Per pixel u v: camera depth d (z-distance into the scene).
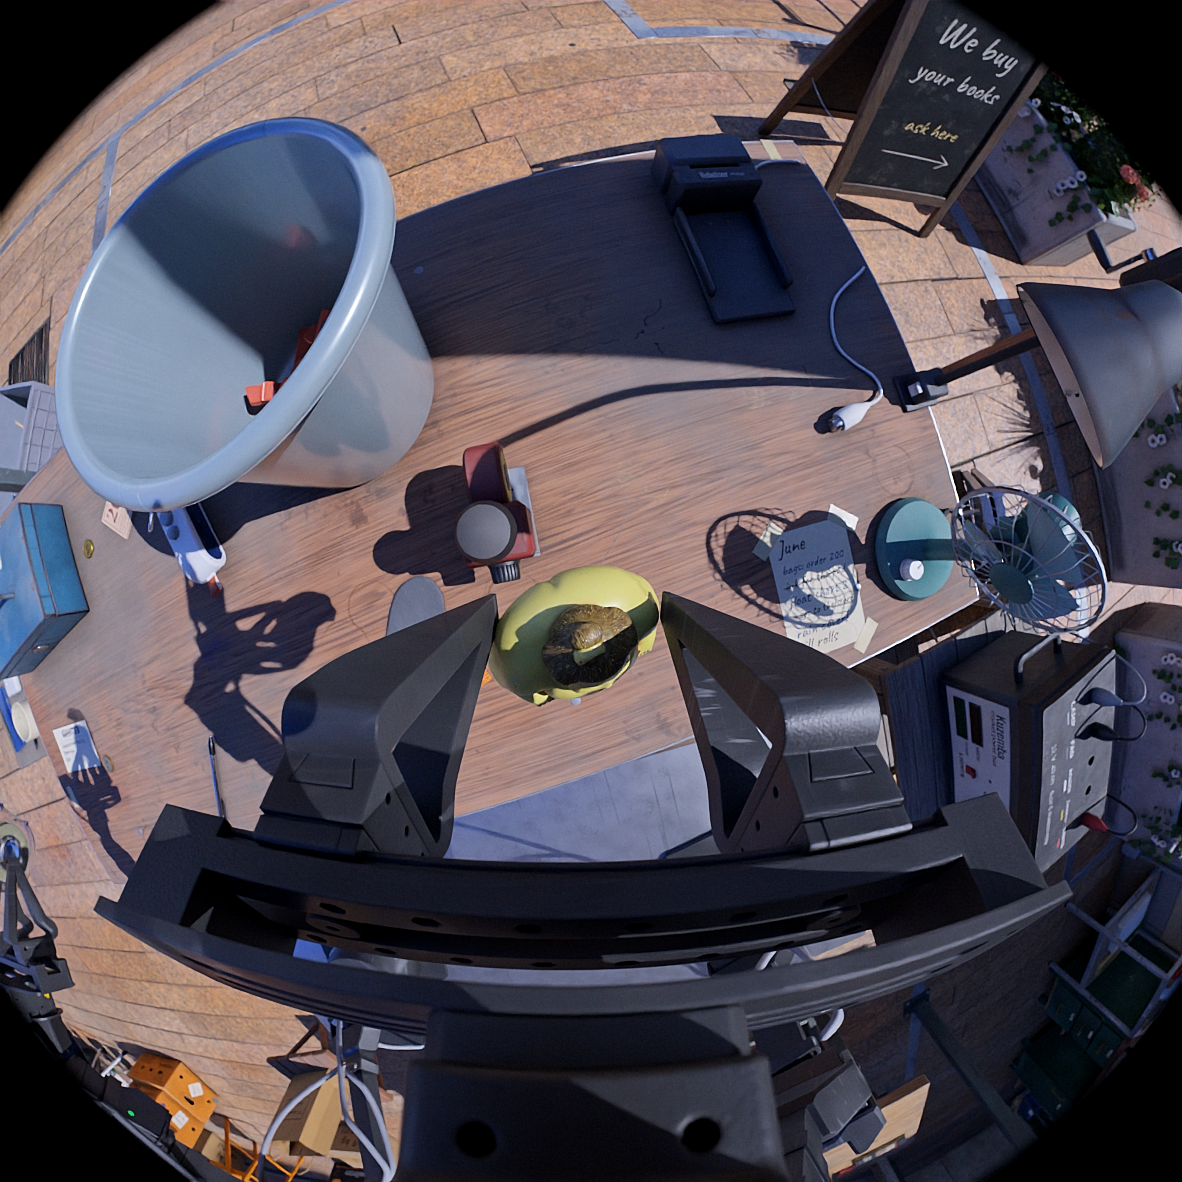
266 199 0.241
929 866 0.054
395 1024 0.052
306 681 0.076
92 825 0.483
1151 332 0.078
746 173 0.385
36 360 1.017
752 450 0.480
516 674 0.134
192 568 0.419
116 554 0.449
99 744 0.472
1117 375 0.092
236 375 0.377
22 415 0.951
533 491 0.473
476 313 0.451
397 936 0.068
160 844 0.053
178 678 0.471
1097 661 0.441
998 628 0.669
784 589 0.496
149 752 0.478
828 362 0.474
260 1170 0.174
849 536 0.494
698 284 0.458
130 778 0.479
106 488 0.193
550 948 0.068
